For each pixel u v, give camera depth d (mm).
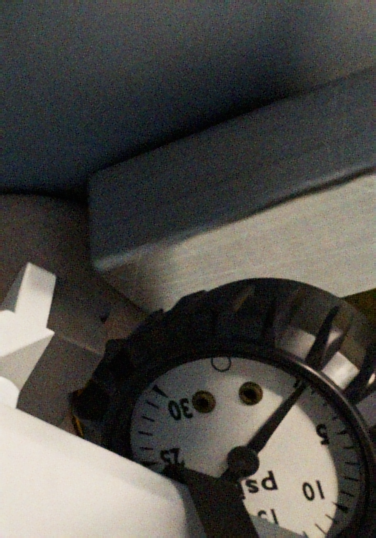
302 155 234
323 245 247
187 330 167
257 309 166
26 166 271
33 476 126
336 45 244
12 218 266
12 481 123
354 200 233
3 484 122
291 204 233
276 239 243
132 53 242
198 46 241
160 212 245
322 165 230
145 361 170
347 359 162
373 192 232
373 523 167
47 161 270
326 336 161
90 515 126
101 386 174
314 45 244
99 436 177
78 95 251
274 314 162
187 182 245
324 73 252
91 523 125
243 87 254
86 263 267
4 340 157
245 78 251
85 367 170
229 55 244
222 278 255
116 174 256
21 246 263
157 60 244
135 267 248
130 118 260
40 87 248
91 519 125
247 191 237
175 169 249
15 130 260
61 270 262
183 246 243
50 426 136
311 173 231
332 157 230
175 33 237
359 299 198
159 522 130
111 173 257
